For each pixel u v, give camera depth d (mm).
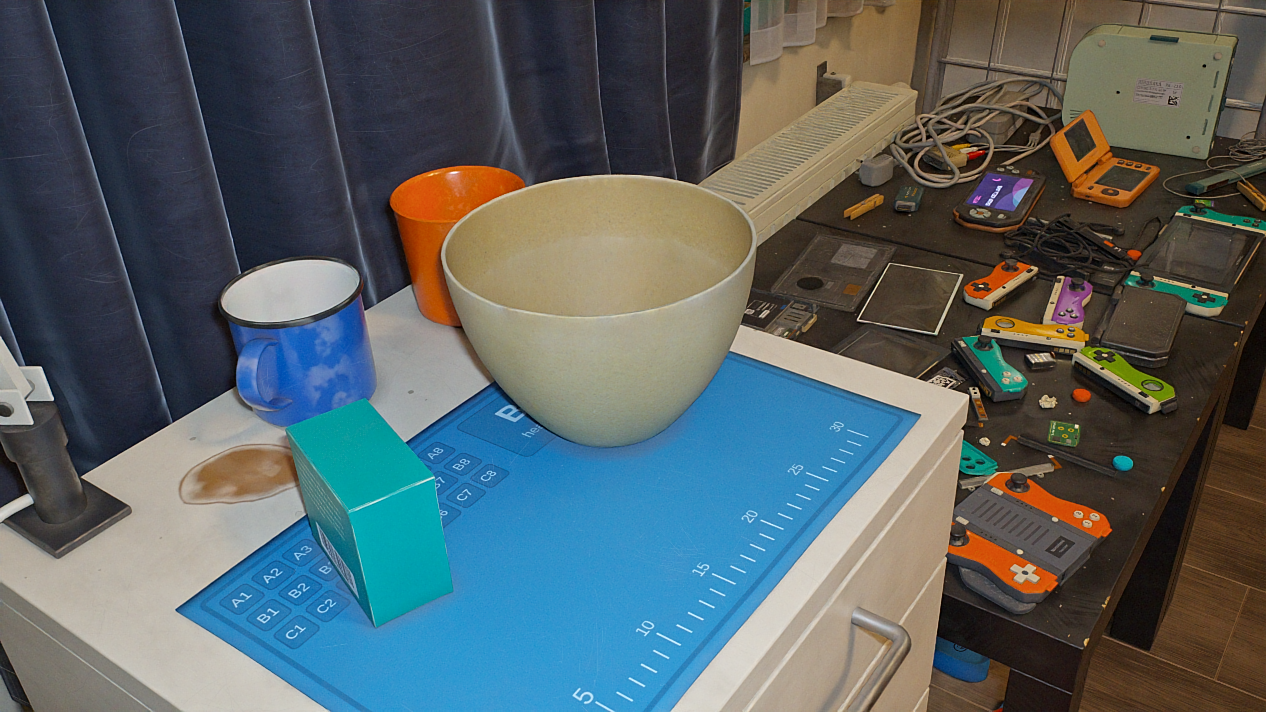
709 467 664
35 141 708
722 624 559
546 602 578
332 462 559
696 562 597
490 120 1049
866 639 681
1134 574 1399
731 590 579
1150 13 1908
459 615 573
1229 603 1504
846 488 642
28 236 751
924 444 676
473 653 551
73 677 617
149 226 817
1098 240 1382
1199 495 1386
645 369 606
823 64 1798
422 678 539
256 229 918
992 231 1448
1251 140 1636
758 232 1456
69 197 731
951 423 700
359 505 530
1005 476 1003
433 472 673
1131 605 1423
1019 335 1215
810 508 629
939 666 1426
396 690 533
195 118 787
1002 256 1391
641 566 597
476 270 701
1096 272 1352
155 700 549
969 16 2090
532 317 586
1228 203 1491
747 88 1631
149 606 591
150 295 865
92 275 762
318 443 573
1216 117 1576
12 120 700
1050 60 2041
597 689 528
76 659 597
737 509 632
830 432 688
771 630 557
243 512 652
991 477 1006
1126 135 1647
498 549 613
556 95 1156
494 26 1085
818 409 708
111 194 827
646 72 1211
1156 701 1375
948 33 2057
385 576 556
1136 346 1176
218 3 805
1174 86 1582
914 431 688
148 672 553
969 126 1643
